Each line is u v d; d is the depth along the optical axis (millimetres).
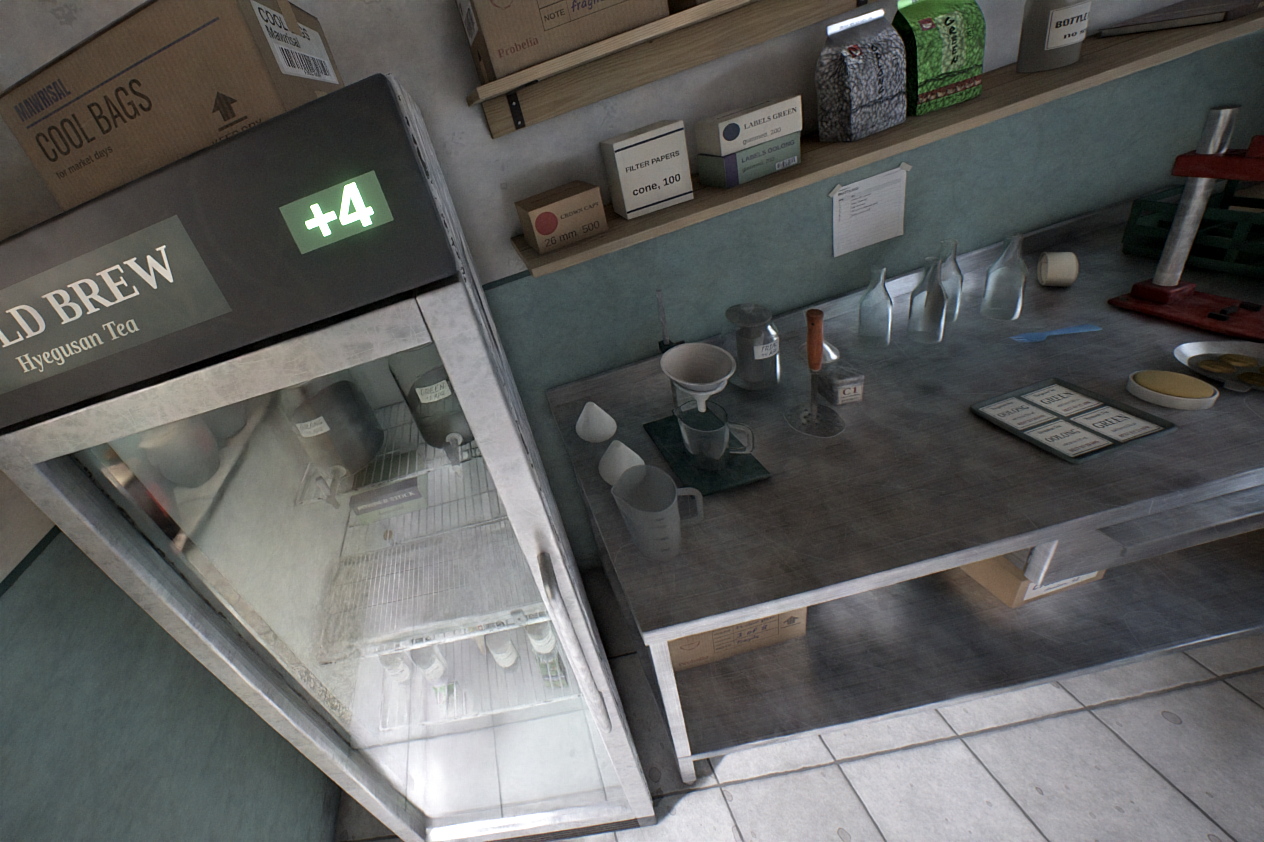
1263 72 858
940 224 995
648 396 1076
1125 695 810
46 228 335
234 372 388
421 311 366
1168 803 692
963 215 986
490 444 420
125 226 335
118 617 764
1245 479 518
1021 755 798
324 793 1082
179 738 786
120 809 654
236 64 450
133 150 502
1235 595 765
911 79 759
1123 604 814
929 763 834
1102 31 791
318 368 386
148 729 740
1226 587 778
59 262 346
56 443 423
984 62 856
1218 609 759
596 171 949
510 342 1114
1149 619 783
